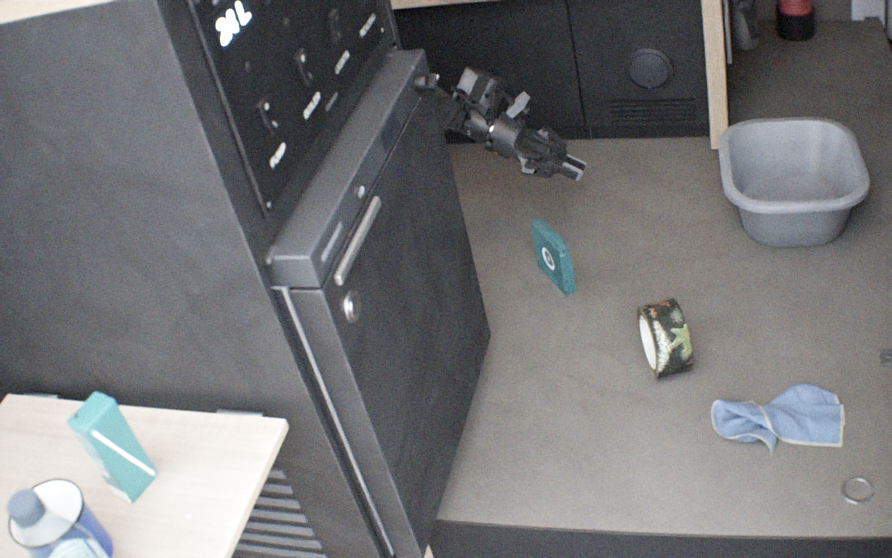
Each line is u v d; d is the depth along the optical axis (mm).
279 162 931
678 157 1949
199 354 1009
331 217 958
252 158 879
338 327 973
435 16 1936
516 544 1345
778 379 1426
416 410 1199
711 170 1891
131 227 906
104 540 894
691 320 1569
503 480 1387
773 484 1276
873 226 1656
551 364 1556
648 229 1782
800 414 1353
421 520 1216
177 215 880
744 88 2120
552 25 1887
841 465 1271
